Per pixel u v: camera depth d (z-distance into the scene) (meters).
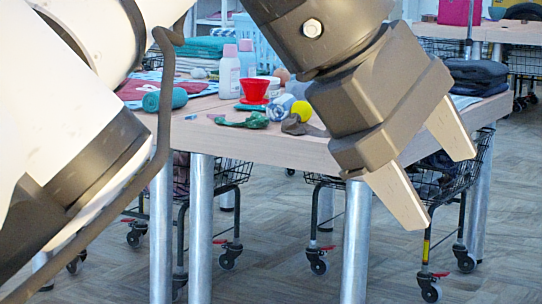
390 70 0.588
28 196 0.335
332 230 4.230
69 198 0.359
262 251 3.907
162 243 3.009
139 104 2.999
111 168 0.365
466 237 3.864
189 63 3.916
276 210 4.543
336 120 0.591
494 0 9.639
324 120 0.598
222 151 2.732
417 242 4.109
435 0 10.333
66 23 0.414
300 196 4.824
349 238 2.610
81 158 0.360
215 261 3.759
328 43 0.558
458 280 3.638
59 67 0.367
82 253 3.483
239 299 3.354
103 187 0.362
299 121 2.717
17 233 0.337
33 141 0.354
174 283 3.266
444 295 3.469
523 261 3.899
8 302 0.306
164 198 2.973
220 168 3.542
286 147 2.611
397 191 0.598
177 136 2.811
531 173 5.548
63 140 0.358
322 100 0.586
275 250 3.926
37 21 0.375
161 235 3.001
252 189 4.932
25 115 0.353
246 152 2.687
